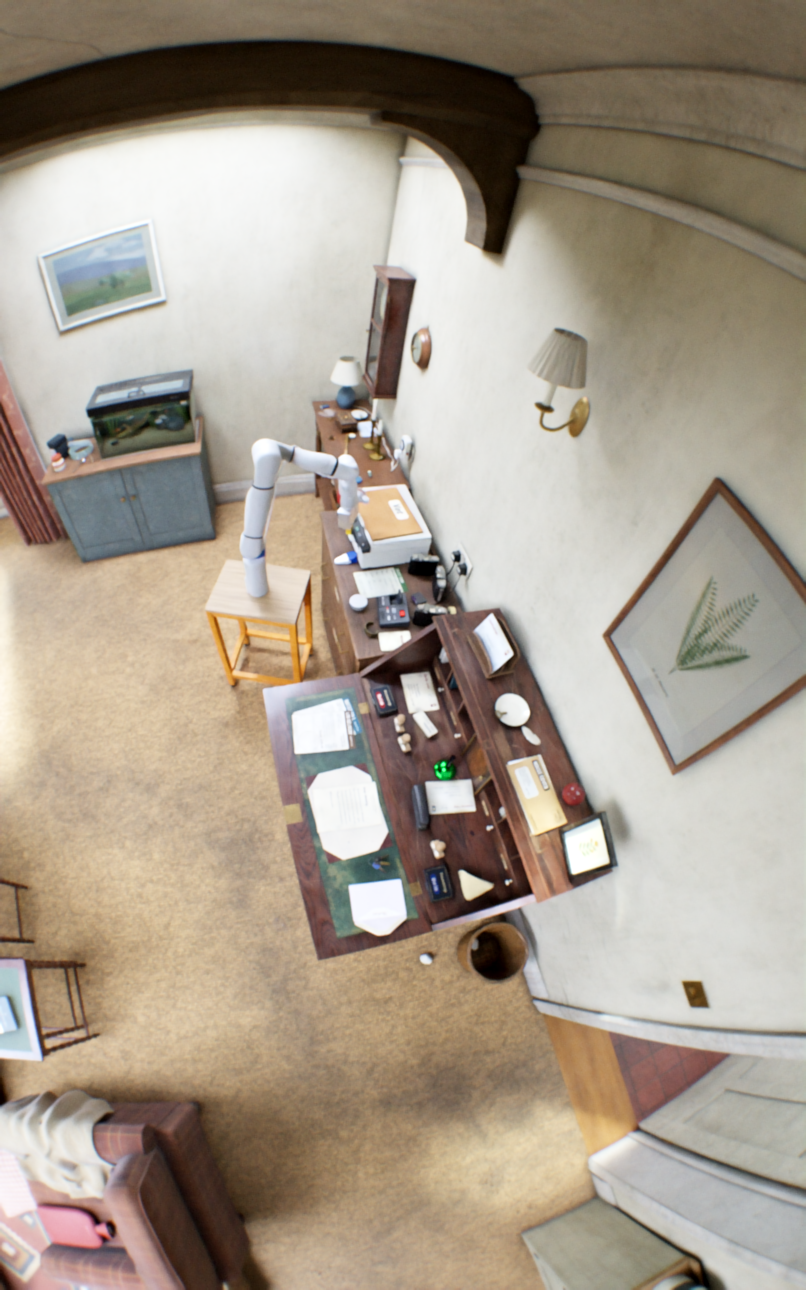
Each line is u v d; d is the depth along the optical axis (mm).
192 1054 1471
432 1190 1238
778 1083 1165
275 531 3175
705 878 891
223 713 2400
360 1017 1706
